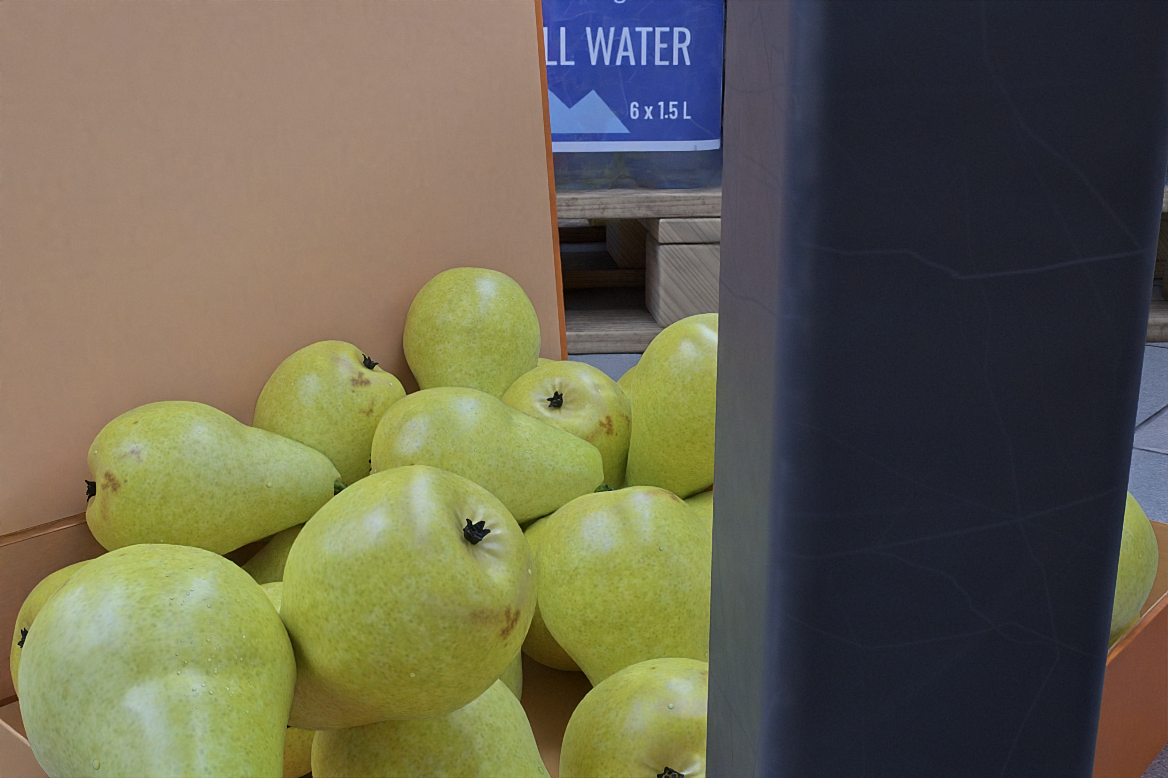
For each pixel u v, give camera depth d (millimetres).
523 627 334
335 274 597
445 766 362
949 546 82
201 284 544
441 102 638
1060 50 74
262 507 488
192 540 472
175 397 539
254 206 560
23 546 494
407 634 312
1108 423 80
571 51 1058
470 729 369
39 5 481
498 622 322
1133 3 73
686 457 521
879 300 77
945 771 86
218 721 286
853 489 80
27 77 480
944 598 83
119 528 465
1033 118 74
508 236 683
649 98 1074
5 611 493
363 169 605
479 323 587
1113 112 75
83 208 501
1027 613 83
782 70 76
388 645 313
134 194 517
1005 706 85
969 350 78
